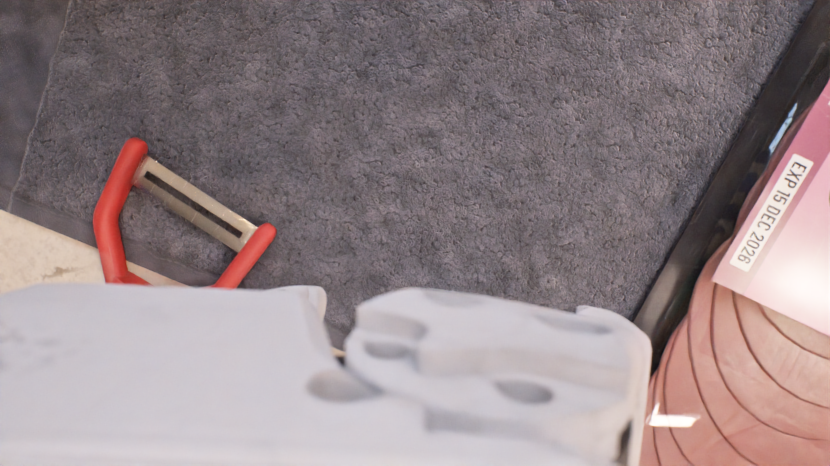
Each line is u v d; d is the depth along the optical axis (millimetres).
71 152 204
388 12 191
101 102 201
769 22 186
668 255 199
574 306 204
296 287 109
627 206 197
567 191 198
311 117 198
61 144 204
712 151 193
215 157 202
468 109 195
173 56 197
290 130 199
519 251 202
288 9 193
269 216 204
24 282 217
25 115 203
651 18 188
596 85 192
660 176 195
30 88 201
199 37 196
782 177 173
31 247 215
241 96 198
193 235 207
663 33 188
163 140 202
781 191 174
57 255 215
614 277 201
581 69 191
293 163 201
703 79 190
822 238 175
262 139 200
